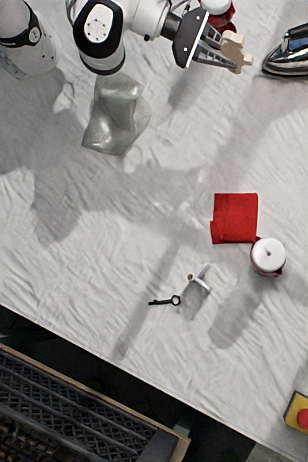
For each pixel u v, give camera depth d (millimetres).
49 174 1089
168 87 1128
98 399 930
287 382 993
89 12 782
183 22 867
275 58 1060
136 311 1026
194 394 991
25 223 1067
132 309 1027
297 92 1122
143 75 1135
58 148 1101
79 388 942
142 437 845
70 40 1155
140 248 1053
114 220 1066
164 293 1033
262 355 1005
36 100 1125
